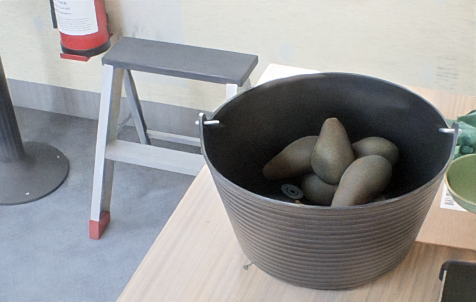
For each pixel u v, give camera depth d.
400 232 1.132
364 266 1.169
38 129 2.950
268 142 1.330
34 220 2.576
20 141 2.648
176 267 1.269
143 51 2.264
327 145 1.243
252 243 1.189
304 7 2.381
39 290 2.342
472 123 1.507
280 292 1.224
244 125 1.285
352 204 1.188
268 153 1.341
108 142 2.434
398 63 2.412
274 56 2.539
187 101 2.782
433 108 1.205
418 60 2.382
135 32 2.643
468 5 2.201
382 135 1.311
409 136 1.271
